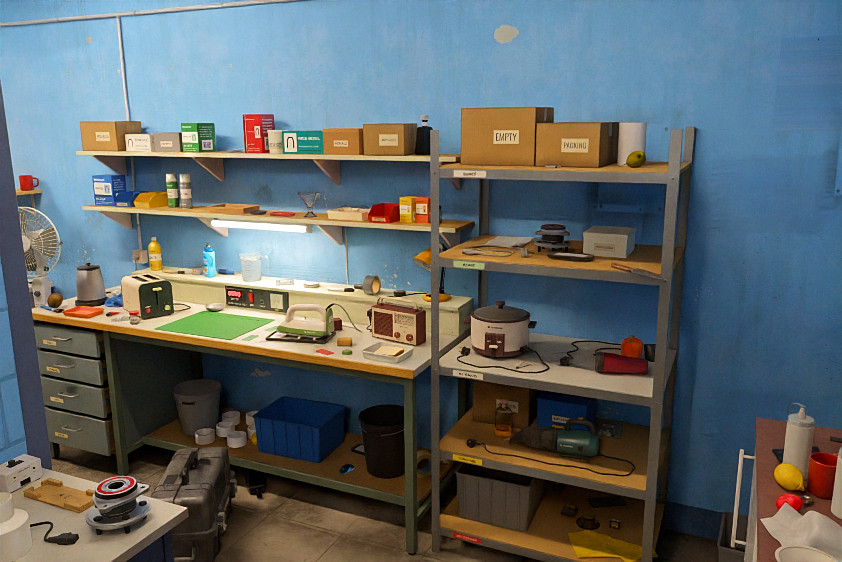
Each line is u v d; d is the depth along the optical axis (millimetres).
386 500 3240
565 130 2611
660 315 2475
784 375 2904
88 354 3641
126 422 3795
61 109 4317
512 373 2790
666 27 2825
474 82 3199
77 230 4474
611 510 3165
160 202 3988
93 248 4447
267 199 3811
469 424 3208
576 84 3014
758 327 2908
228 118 3810
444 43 3221
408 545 3059
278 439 3585
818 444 2082
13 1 4300
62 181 4441
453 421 3606
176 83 3909
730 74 2764
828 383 2841
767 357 2917
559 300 3239
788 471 1813
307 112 3597
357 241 3628
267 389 4084
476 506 3064
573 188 3109
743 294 2906
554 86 3054
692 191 2907
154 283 3589
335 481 3346
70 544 1711
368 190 3540
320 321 3216
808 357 2852
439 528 3053
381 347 3028
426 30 3244
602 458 2879
